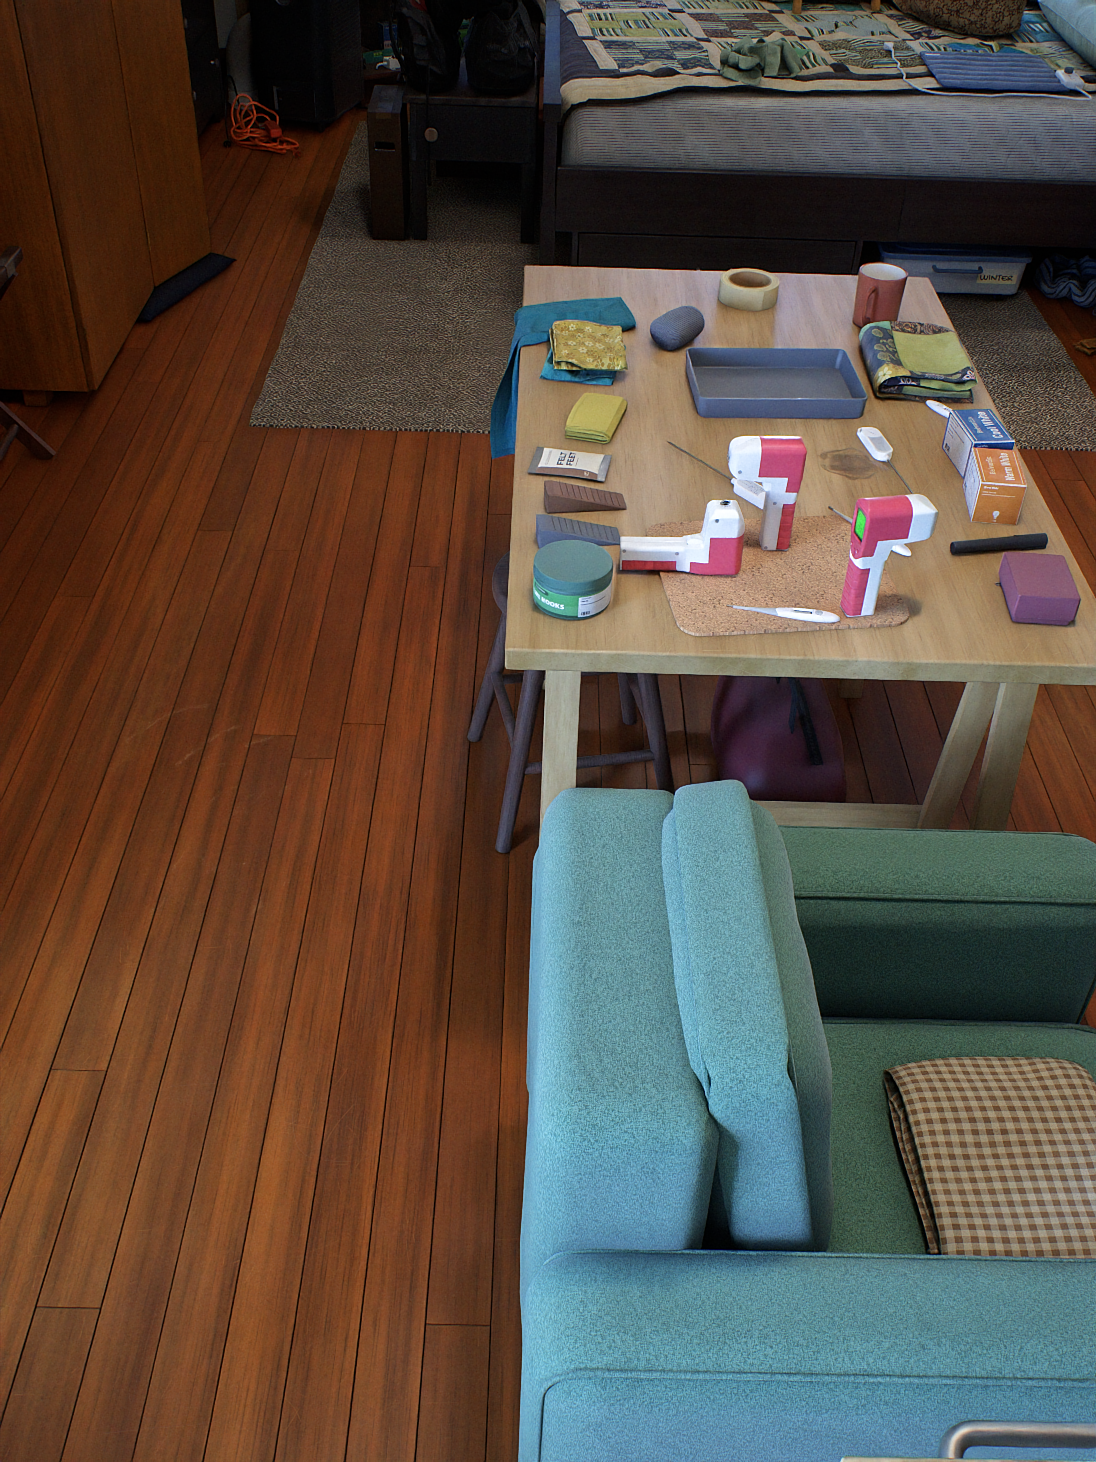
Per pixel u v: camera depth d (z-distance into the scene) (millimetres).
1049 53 4387
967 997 1669
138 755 2625
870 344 2275
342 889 2375
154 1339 1765
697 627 1708
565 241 4693
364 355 3971
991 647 1701
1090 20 4202
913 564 1841
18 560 3121
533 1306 1213
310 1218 1905
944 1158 1455
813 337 2385
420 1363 1752
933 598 1780
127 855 2422
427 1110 2039
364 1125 2017
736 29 4510
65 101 3344
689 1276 1210
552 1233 1238
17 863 2400
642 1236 1229
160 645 2893
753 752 2393
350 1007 2181
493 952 2276
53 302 3484
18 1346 1754
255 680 2811
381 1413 1703
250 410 3704
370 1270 1845
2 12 3068
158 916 2315
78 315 3507
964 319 4289
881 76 4111
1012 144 4031
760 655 1676
